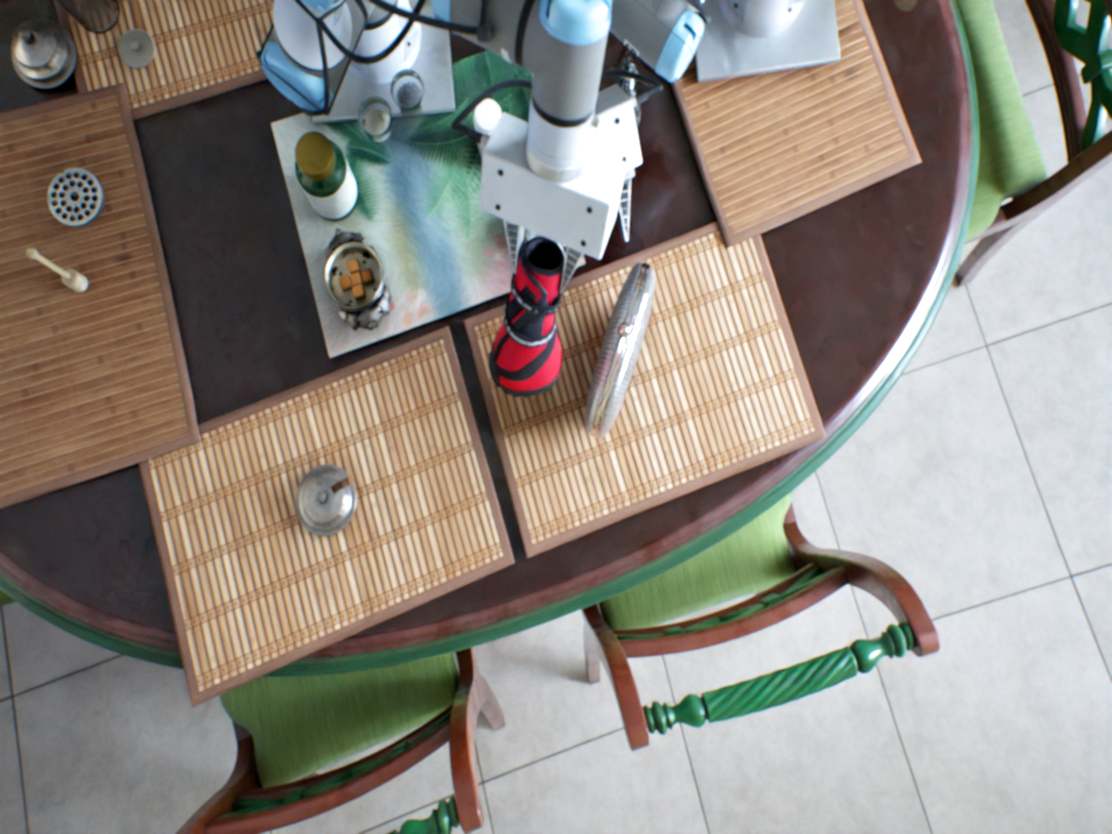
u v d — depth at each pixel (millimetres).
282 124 1280
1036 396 2019
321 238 1254
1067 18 1526
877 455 1994
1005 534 1970
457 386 1228
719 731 1896
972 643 1933
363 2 1117
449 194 1267
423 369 1231
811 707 1907
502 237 1258
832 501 1977
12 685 1900
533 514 1201
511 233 967
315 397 1223
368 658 1191
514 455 1213
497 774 1877
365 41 1219
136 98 1286
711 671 1915
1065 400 2018
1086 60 1503
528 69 798
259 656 1168
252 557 1188
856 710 1908
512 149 878
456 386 1227
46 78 1276
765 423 1224
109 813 1862
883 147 1289
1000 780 1892
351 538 1193
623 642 1266
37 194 1262
